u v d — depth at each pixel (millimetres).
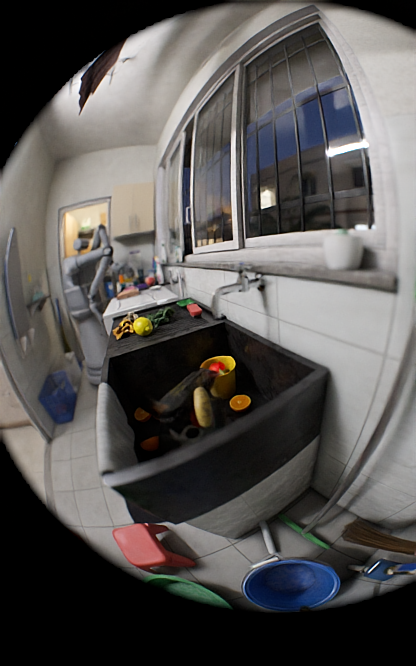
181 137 1083
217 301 460
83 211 2075
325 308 404
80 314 1111
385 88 144
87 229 2065
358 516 444
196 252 1111
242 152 626
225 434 259
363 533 258
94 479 390
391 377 315
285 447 377
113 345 544
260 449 313
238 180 661
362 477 407
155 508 153
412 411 283
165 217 1835
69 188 1031
